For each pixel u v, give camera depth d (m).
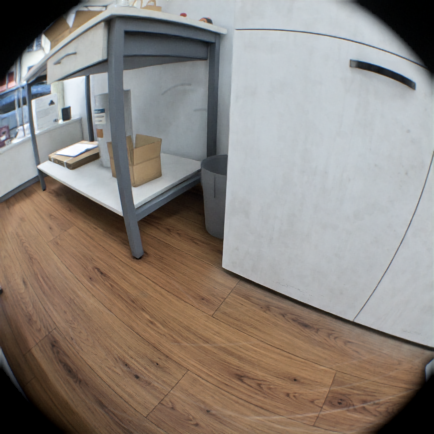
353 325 0.652
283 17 0.343
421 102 0.277
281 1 0.318
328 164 0.476
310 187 0.527
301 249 0.622
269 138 0.525
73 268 0.822
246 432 0.395
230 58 0.869
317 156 0.482
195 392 0.493
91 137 1.619
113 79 0.517
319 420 0.399
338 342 0.606
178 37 0.674
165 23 0.550
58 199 1.287
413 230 0.410
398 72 0.277
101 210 1.186
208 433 0.393
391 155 0.378
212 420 0.426
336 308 0.642
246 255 0.744
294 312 0.717
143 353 0.577
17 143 1.220
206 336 0.644
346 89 0.369
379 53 0.280
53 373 0.449
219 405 0.463
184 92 1.083
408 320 0.498
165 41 0.627
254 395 0.487
